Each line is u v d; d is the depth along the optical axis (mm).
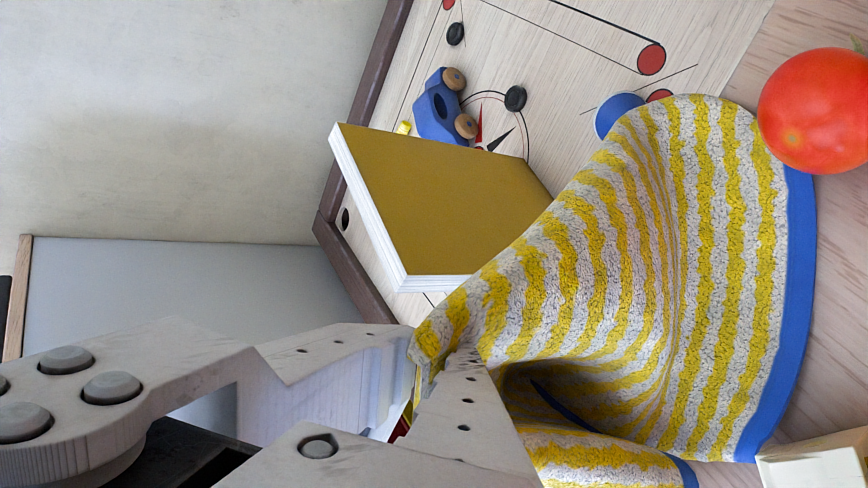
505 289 116
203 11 694
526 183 530
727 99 167
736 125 159
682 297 170
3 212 699
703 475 168
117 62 673
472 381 93
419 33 748
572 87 523
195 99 761
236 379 66
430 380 104
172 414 73
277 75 806
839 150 118
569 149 524
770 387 147
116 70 678
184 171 818
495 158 536
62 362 54
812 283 143
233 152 844
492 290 115
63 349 56
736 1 391
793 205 147
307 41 798
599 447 138
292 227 996
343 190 908
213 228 907
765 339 152
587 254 127
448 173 461
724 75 400
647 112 176
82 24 623
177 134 777
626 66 473
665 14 442
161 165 792
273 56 784
